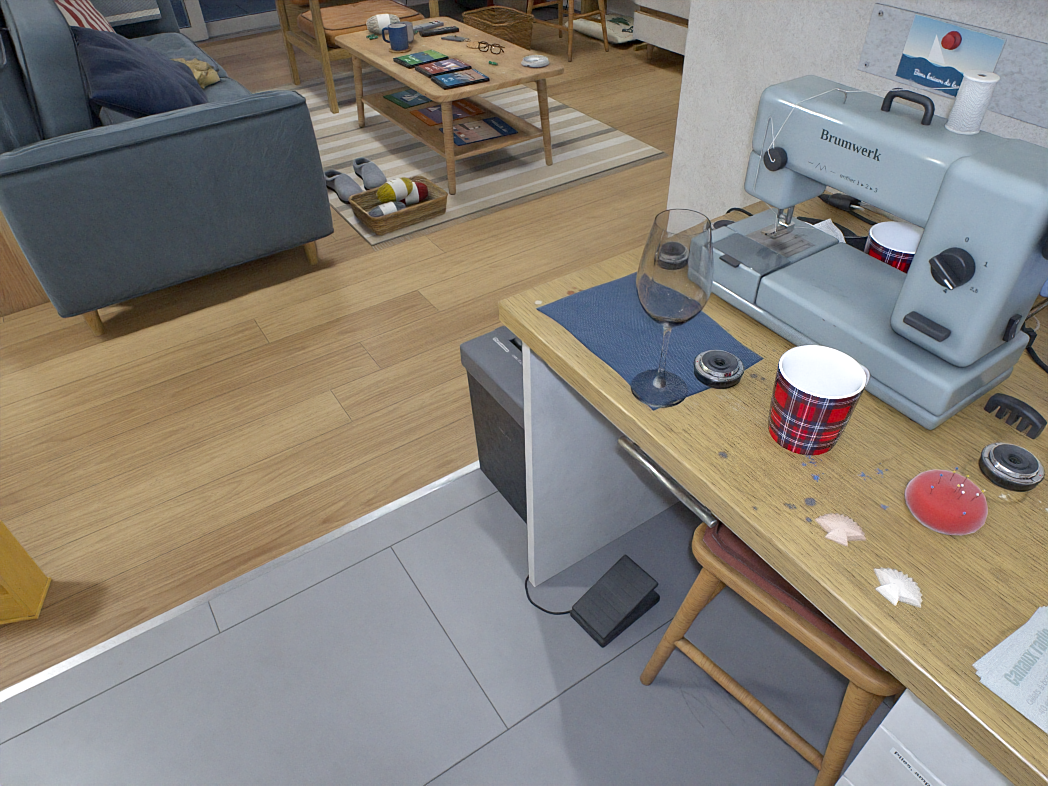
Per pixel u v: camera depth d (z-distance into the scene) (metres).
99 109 2.758
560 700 1.329
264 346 2.179
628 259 1.104
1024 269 0.686
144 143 1.957
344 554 1.590
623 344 0.940
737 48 1.317
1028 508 0.720
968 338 0.740
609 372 0.899
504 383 1.424
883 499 0.734
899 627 0.624
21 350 2.194
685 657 1.388
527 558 1.572
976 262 0.701
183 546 1.615
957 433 0.804
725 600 1.481
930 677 0.589
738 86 1.349
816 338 0.882
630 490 1.518
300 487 1.743
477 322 2.249
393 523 1.654
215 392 2.021
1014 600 0.641
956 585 0.654
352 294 2.386
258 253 2.324
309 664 1.393
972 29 0.967
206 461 1.816
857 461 0.775
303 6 3.829
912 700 0.701
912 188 0.738
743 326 0.966
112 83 2.000
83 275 2.050
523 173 3.060
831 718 1.290
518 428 1.436
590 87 3.898
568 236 2.650
